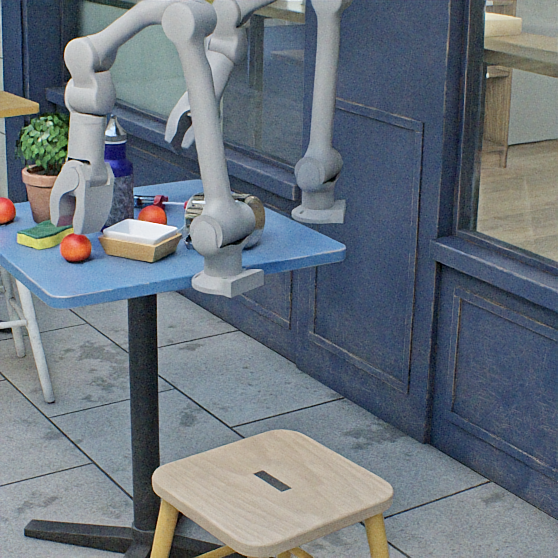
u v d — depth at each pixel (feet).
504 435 9.576
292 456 6.980
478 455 9.890
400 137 9.980
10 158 16.820
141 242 7.167
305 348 11.741
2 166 17.148
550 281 8.811
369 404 10.983
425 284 10.021
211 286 6.707
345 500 6.500
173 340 12.566
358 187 10.589
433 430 10.350
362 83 10.291
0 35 16.447
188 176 13.261
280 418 10.853
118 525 9.012
